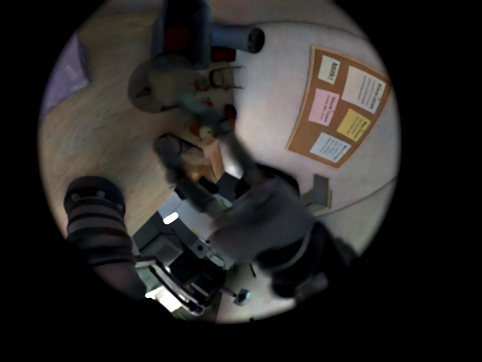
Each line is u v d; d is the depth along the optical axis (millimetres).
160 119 271
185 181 66
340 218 386
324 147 440
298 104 444
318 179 552
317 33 129
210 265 2313
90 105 90
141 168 254
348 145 290
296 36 209
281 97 492
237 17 216
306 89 352
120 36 71
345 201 399
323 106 333
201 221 1304
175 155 78
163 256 409
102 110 120
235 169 1477
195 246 3242
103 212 83
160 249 439
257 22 245
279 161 820
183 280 460
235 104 748
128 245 77
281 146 712
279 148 737
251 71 498
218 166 1430
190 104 61
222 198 1489
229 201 1339
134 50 121
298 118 482
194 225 1265
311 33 150
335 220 445
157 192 329
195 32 149
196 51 177
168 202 1327
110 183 157
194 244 3332
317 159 521
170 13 92
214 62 353
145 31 109
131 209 229
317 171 572
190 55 189
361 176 232
